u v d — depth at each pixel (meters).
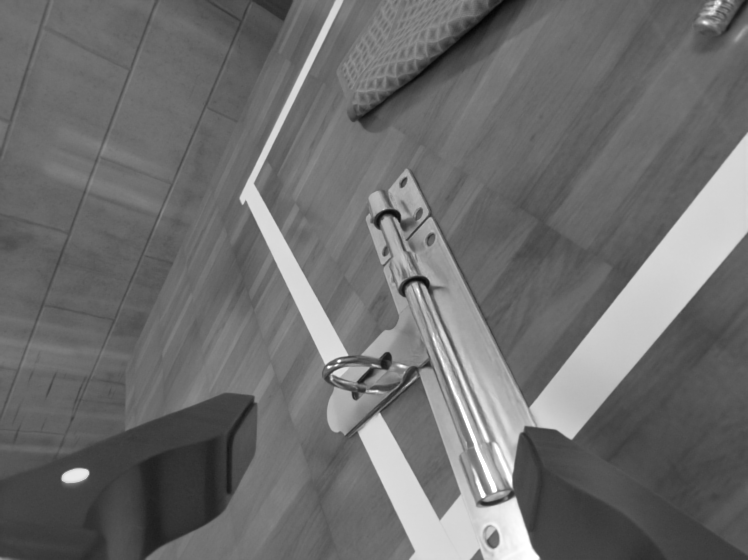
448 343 0.193
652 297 0.144
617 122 0.170
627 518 0.092
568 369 0.159
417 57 0.266
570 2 0.204
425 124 0.263
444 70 0.264
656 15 0.170
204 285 0.495
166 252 1.531
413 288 0.211
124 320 1.584
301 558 0.243
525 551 0.152
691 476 0.125
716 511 0.119
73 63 1.205
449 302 0.208
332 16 0.420
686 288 0.138
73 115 1.257
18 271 1.383
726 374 0.125
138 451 0.098
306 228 0.344
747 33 0.144
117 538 0.092
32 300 1.437
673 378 0.134
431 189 0.243
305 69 0.437
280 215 0.388
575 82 0.190
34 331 1.483
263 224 0.411
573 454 0.114
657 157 0.155
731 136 0.140
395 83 0.282
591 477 0.104
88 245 1.426
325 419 0.260
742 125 0.138
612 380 0.147
